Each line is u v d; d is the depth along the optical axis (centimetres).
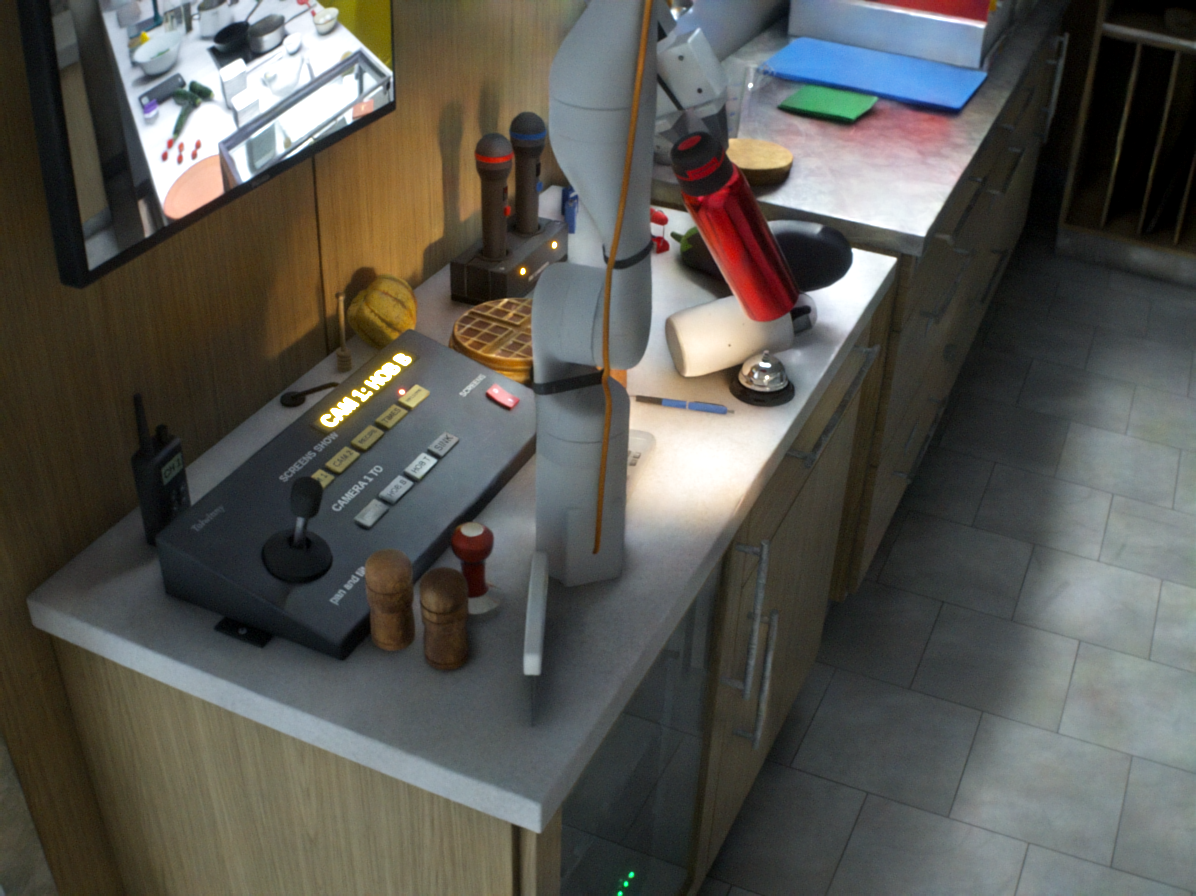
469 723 122.0
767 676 185.7
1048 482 323.2
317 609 129.4
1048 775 241.8
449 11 182.0
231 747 134.1
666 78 140.1
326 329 175.7
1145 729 252.0
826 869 223.0
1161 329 394.8
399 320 174.4
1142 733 251.1
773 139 251.4
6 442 126.2
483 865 125.7
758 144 239.7
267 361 164.8
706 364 170.9
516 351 171.7
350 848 134.2
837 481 220.9
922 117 266.8
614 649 131.1
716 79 138.9
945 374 311.3
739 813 233.3
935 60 299.9
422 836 127.5
